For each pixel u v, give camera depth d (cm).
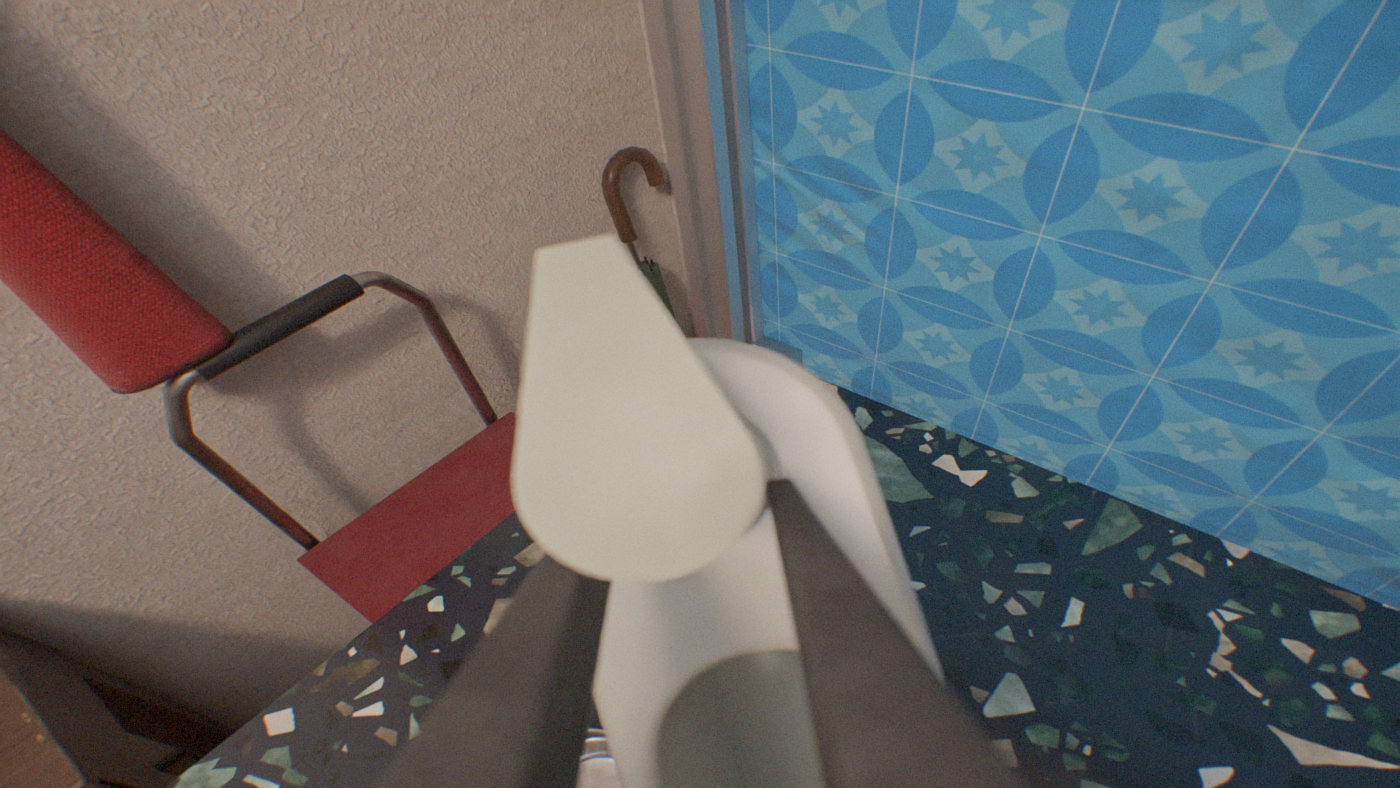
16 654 74.0
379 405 99.2
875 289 56.3
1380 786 43.2
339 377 92.3
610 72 96.9
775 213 56.3
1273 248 37.6
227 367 68.0
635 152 102.0
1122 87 36.1
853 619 8.6
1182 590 52.3
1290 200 35.5
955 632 51.6
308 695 52.4
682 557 9.8
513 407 119.0
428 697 51.6
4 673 65.4
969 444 62.5
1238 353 43.0
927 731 6.9
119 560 84.2
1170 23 33.0
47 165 60.8
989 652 50.5
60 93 58.9
